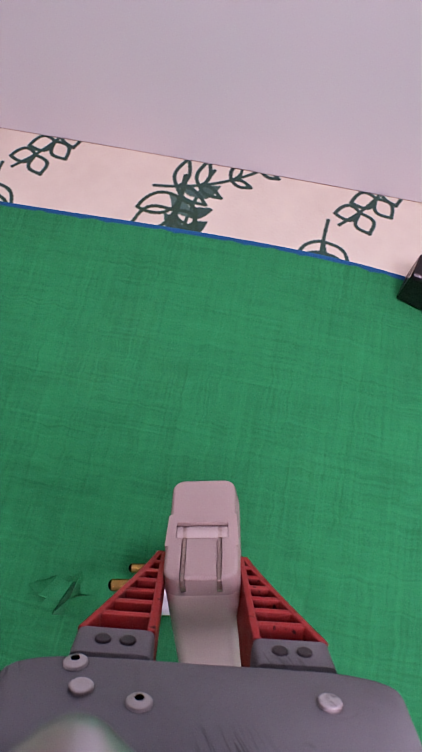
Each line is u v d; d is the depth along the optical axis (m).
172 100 0.532
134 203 0.582
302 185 0.596
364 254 0.570
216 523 0.214
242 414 0.508
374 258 0.569
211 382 0.517
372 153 0.544
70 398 0.508
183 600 0.202
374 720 0.126
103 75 0.519
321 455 0.498
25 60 0.519
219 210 0.582
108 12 0.458
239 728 0.119
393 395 0.519
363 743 0.118
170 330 0.534
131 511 0.476
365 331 0.540
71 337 0.528
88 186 0.587
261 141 0.558
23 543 0.465
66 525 0.471
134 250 0.562
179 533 0.211
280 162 0.580
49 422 0.500
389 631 0.451
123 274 0.552
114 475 0.486
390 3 0.407
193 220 0.577
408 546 0.474
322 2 0.417
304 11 0.426
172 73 0.503
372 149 0.540
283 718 0.123
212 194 0.589
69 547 0.464
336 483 0.490
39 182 0.587
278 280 0.555
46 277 0.548
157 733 0.115
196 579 0.196
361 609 0.456
